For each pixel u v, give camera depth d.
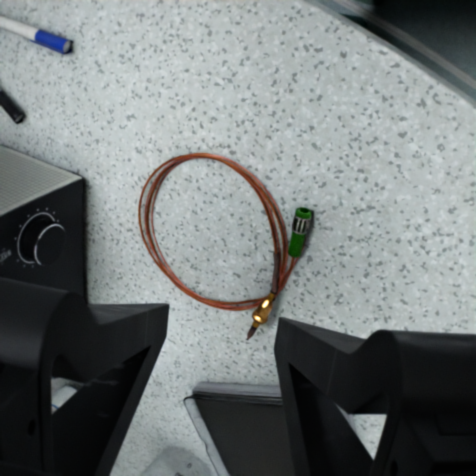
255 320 0.288
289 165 0.254
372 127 0.225
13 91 0.329
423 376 0.057
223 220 0.288
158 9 0.249
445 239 0.229
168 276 0.322
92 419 0.091
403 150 0.222
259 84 0.242
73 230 0.328
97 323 0.075
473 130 0.202
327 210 0.254
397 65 0.207
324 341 0.090
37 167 0.320
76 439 0.085
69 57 0.291
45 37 0.283
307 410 0.101
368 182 0.237
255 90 0.245
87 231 0.349
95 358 0.075
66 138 0.321
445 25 0.917
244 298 0.305
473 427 0.052
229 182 0.275
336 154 0.239
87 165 0.322
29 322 0.057
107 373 0.103
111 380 0.102
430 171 0.220
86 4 0.269
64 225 0.317
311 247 0.268
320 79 0.227
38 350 0.055
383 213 0.240
